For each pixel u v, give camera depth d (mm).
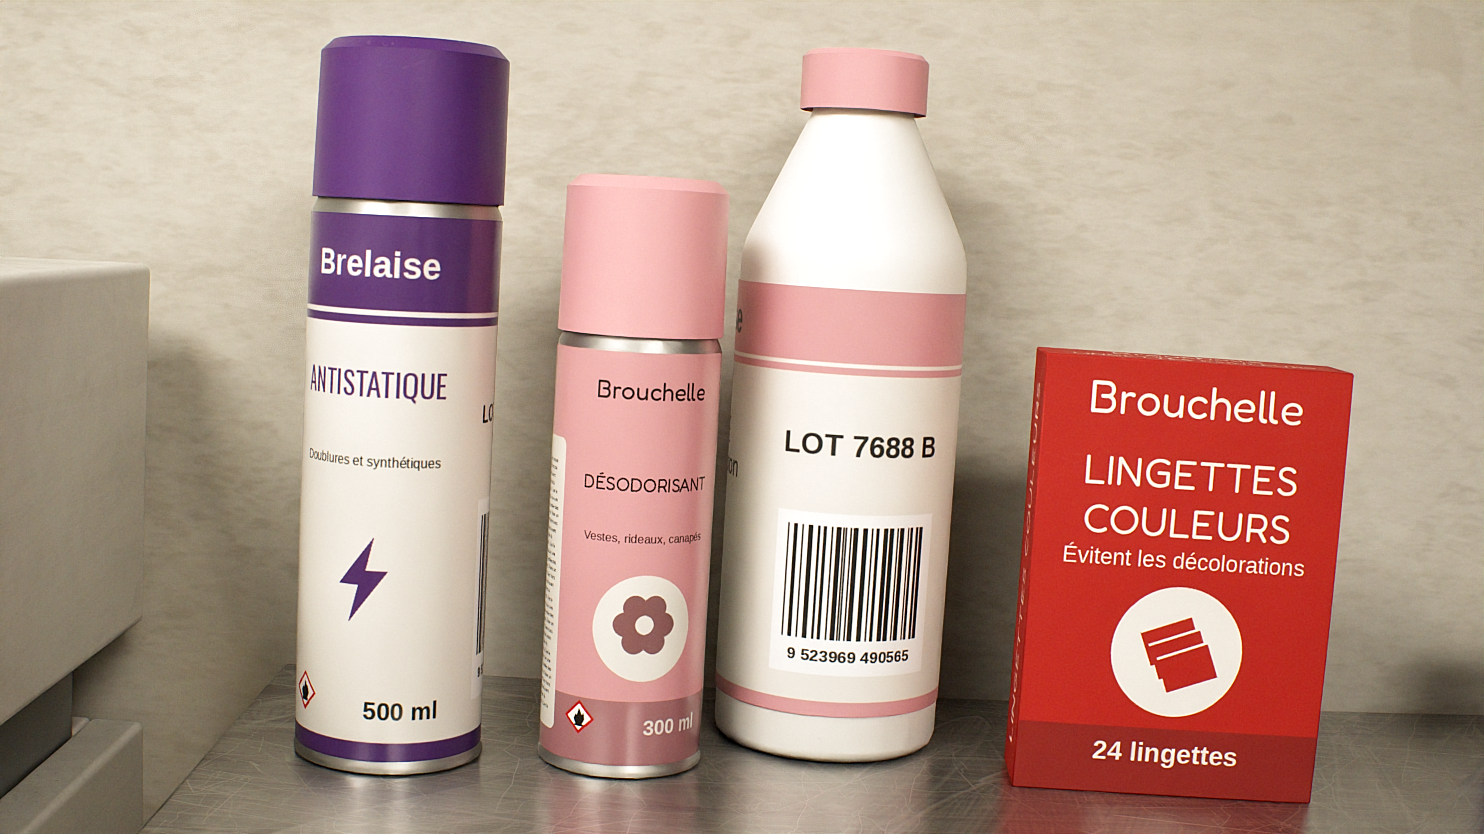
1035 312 721
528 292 713
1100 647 608
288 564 721
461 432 585
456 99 569
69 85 698
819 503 619
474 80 573
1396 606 739
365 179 566
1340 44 714
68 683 665
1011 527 729
